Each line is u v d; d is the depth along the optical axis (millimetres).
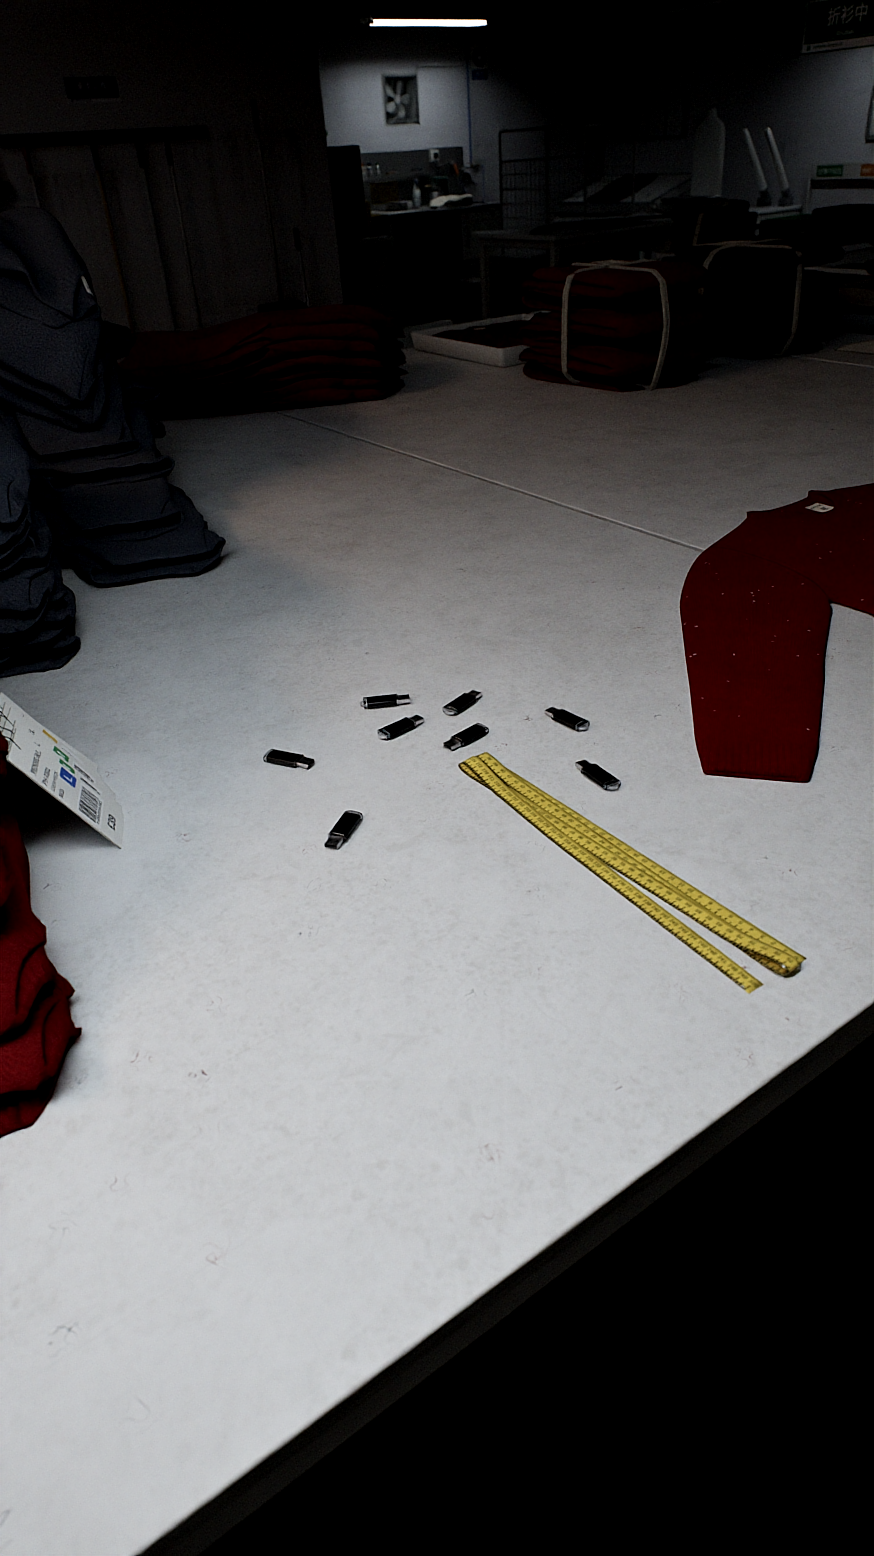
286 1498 1253
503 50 9499
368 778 967
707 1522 1207
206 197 6181
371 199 9312
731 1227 1524
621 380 2332
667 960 734
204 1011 716
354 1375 498
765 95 8948
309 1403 488
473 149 9698
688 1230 1524
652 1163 591
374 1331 516
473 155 9703
